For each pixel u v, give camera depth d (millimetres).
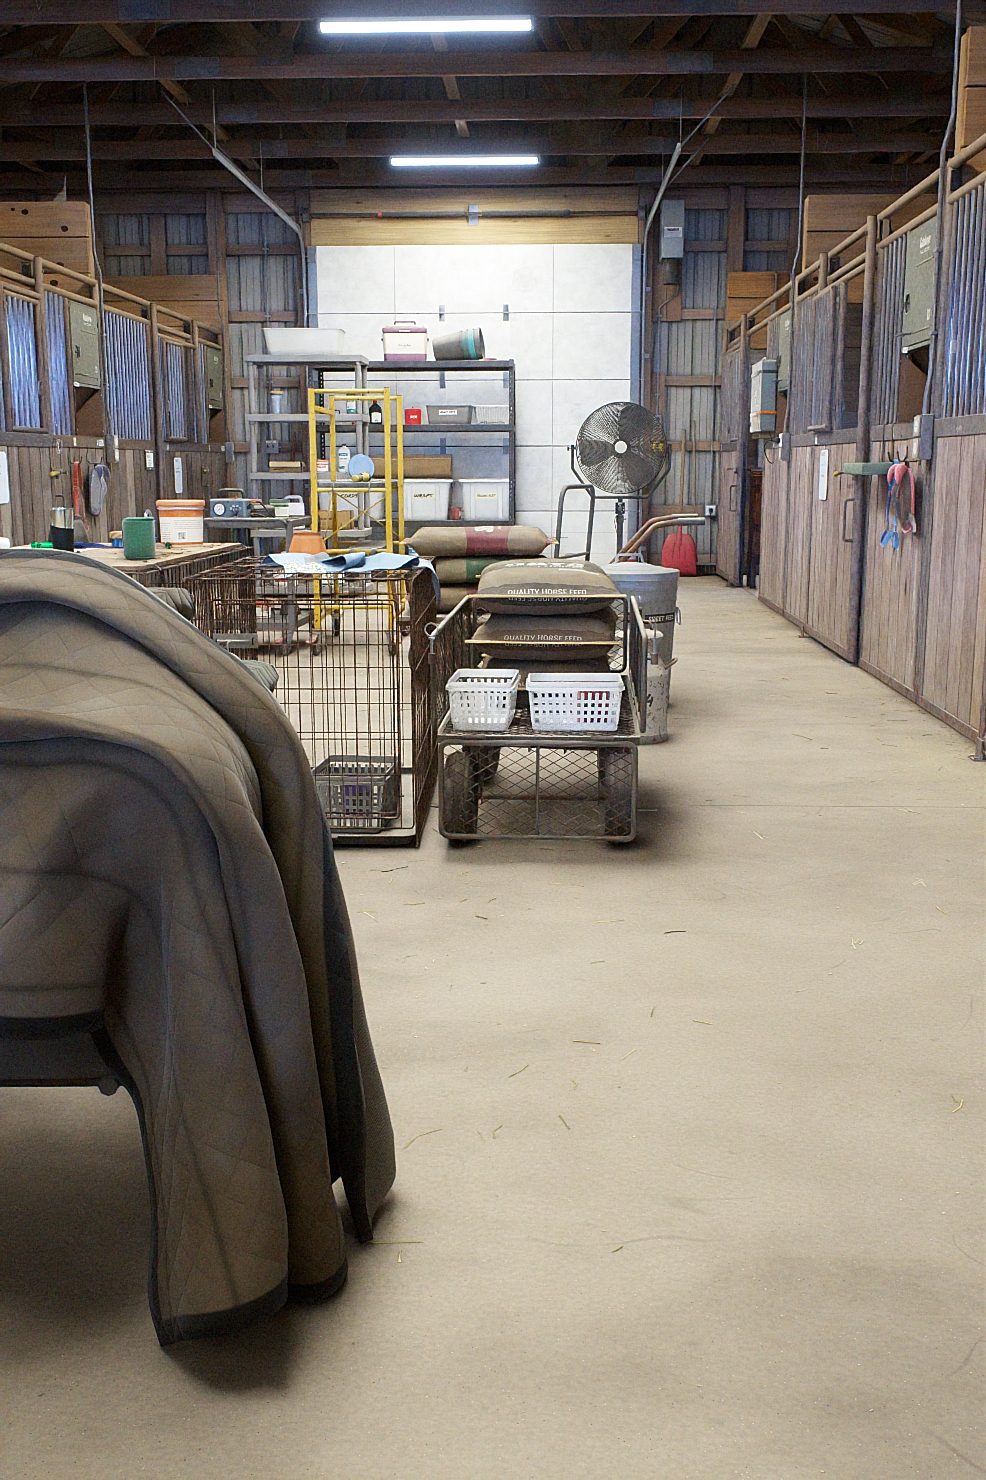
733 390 12241
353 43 12954
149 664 1695
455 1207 2035
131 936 1664
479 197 12988
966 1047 2588
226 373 13360
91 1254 1915
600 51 9154
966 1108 2344
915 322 6301
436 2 8006
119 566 3765
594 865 3764
